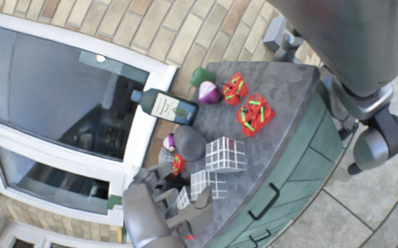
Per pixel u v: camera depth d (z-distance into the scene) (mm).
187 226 128
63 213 581
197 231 130
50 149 457
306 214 707
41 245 416
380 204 333
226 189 281
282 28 525
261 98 245
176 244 83
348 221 458
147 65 526
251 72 315
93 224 707
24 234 369
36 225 469
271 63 264
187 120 504
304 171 381
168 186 370
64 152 499
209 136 400
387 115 137
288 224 783
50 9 220
